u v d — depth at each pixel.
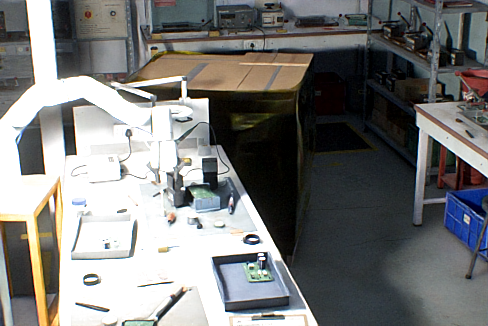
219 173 3.644
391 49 5.970
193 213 3.132
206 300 2.556
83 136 3.859
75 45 7.052
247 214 3.196
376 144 6.428
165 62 4.775
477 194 4.862
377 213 5.123
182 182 3.228
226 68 4.612
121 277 2.709
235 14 6.854
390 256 4.546
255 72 4.521
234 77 4.406
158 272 2.708
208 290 2.618
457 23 5.765
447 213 4.861
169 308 2.508
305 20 7.046
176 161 3.083
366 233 4.840
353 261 4.492
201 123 3.948
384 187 5.546
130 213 3.126
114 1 6.494
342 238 4.777
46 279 4.329
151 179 3.581
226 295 2.578
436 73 5.283
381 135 6.333
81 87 3.040
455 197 4.732
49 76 3.797
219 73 4.497
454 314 3.942
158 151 3.082
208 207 3.222
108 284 2.663
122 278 2.702
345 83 7.126
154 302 2.544
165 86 4.229
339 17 6.993
